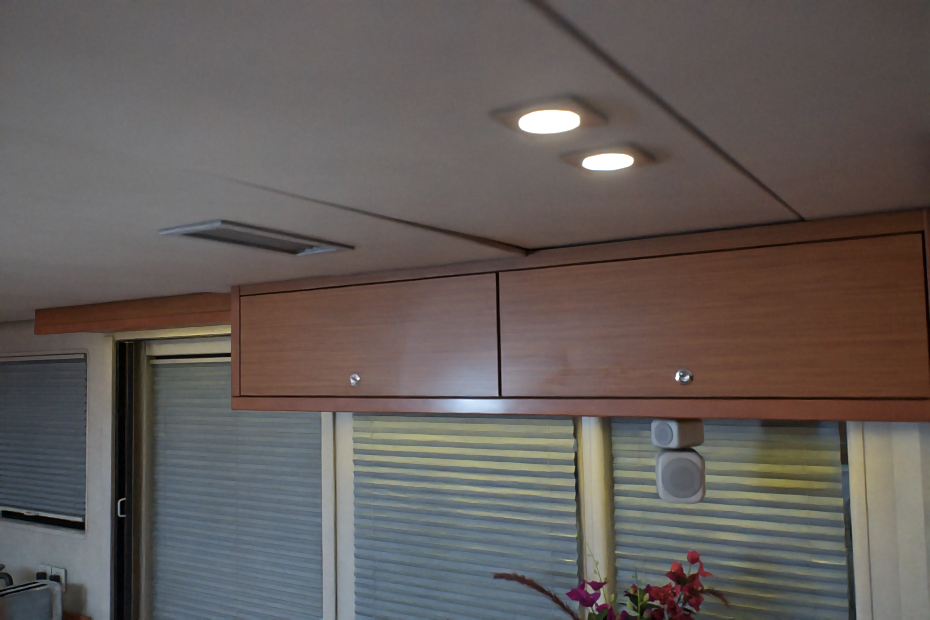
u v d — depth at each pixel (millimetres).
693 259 1352
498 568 1939
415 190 986
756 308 1293
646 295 1394
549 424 1880
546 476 1879
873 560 1519
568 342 1472
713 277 1333
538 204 1091
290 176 901
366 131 736
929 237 1165
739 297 1308
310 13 489
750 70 601
